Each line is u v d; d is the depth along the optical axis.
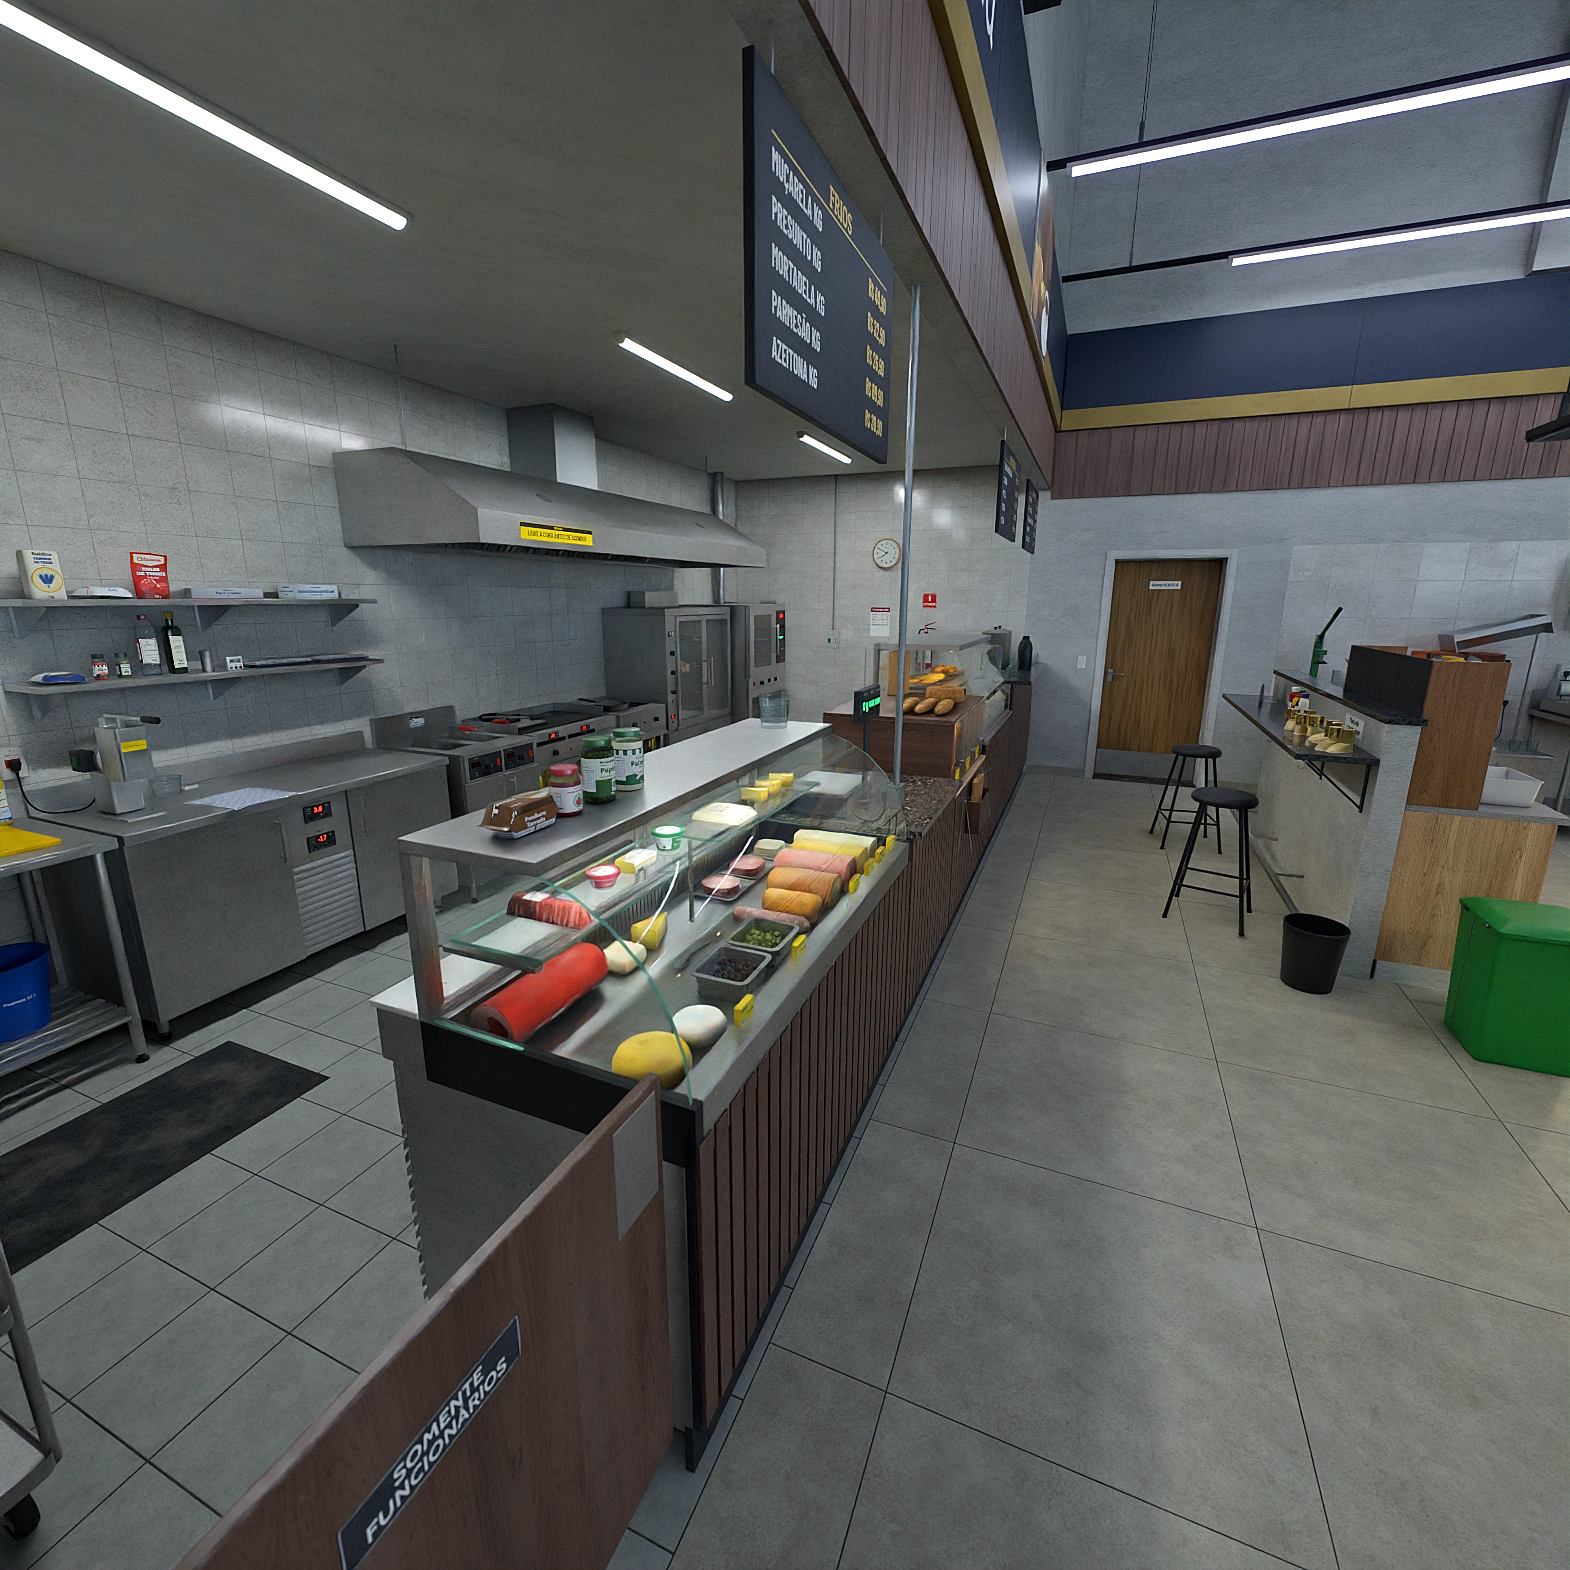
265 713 3.776
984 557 7.349
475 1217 1.635
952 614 7.586
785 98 1.363
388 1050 1.630
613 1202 1.177
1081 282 6.550
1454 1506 1.476
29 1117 2.560
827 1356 1.764
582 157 2.155
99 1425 1.614
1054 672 7.322
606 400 4.836
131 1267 1.991
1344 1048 2.977
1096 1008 3.261
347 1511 0.761
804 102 1.527
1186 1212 2.180
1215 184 6.049
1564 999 2.740
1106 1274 1.980
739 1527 1.439
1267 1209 2.192
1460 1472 1.534
